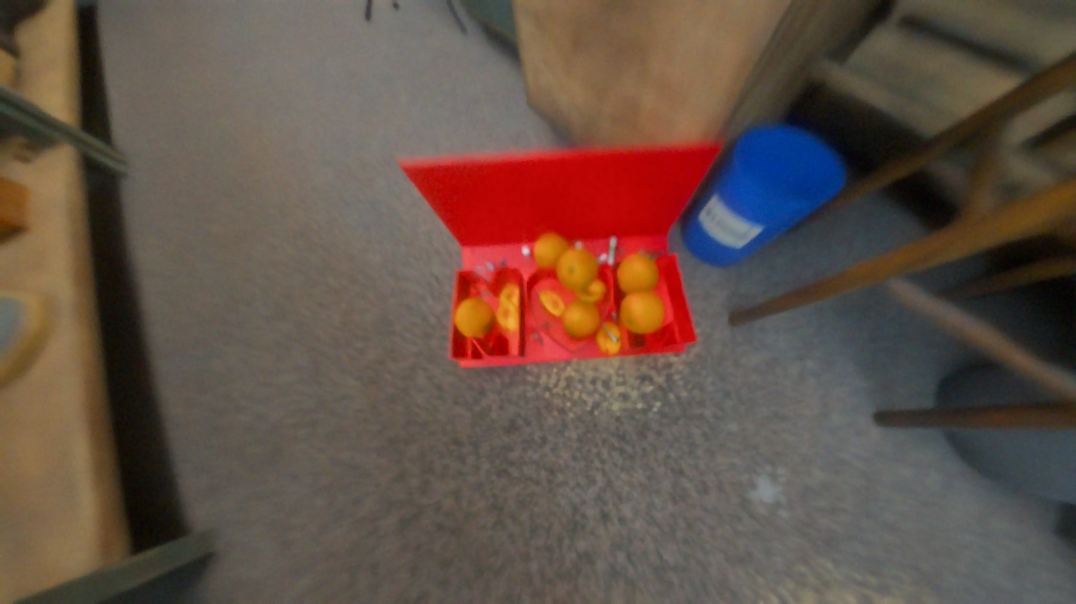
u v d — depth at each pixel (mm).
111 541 274
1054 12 238
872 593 311
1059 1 306
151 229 557
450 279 493
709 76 262
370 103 709
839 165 335
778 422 389
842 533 335
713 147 298
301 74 776
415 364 433
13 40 755
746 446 378
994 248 497
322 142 651
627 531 343
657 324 336
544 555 335
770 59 239
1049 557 315
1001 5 257
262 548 341
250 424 401
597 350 431
